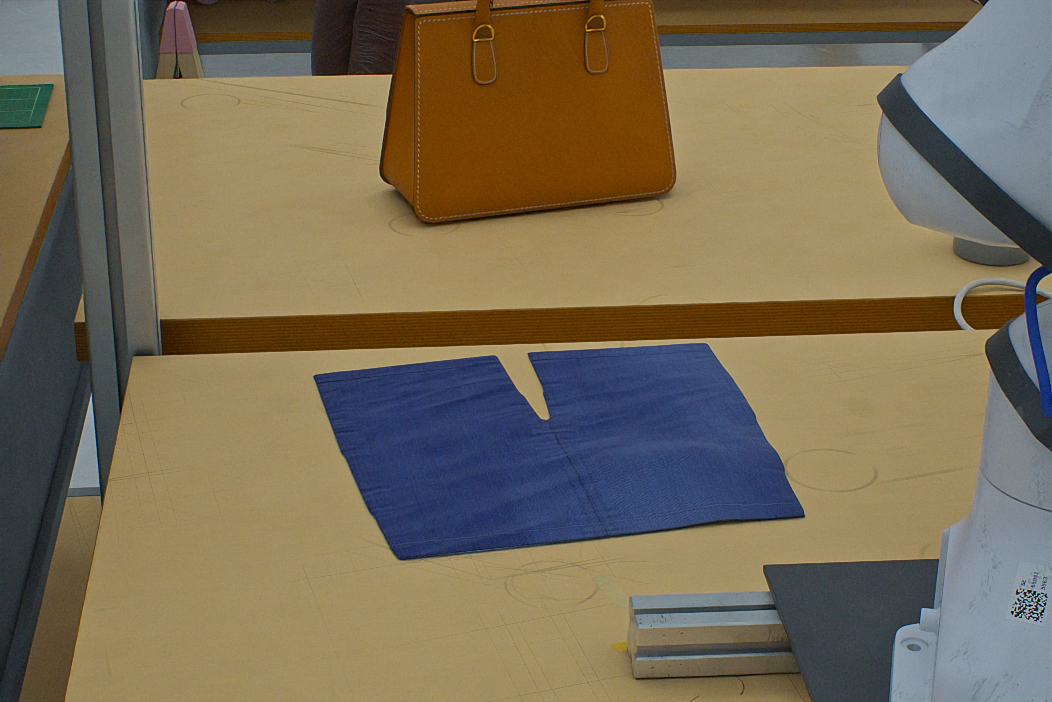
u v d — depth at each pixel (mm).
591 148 2065
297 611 1337
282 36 4535
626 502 1474
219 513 1463
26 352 1996
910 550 1421
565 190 2066
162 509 1467
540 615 1335
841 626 1238
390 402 1635
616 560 1405
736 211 2080
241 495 1489
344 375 1684
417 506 1470
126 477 1514
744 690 1254
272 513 1464
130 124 1649
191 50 2714
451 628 1319
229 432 1587
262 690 1249
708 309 1849
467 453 1551
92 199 1672
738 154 2257
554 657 1288
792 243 1994
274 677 1263
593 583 1375
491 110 2020
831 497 1495
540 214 2066
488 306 1834
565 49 2038
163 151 2249
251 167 2199
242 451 1556
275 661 1280
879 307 1866
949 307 1873
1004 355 1087
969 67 1021
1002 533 1106
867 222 2053
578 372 1692
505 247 1976
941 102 1022
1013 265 1944
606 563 1401
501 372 1693
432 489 1495
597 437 1576
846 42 4676
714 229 2029
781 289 1880
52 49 5502
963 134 1017
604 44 2050
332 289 1869
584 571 1390
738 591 1367
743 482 1494
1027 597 1083
